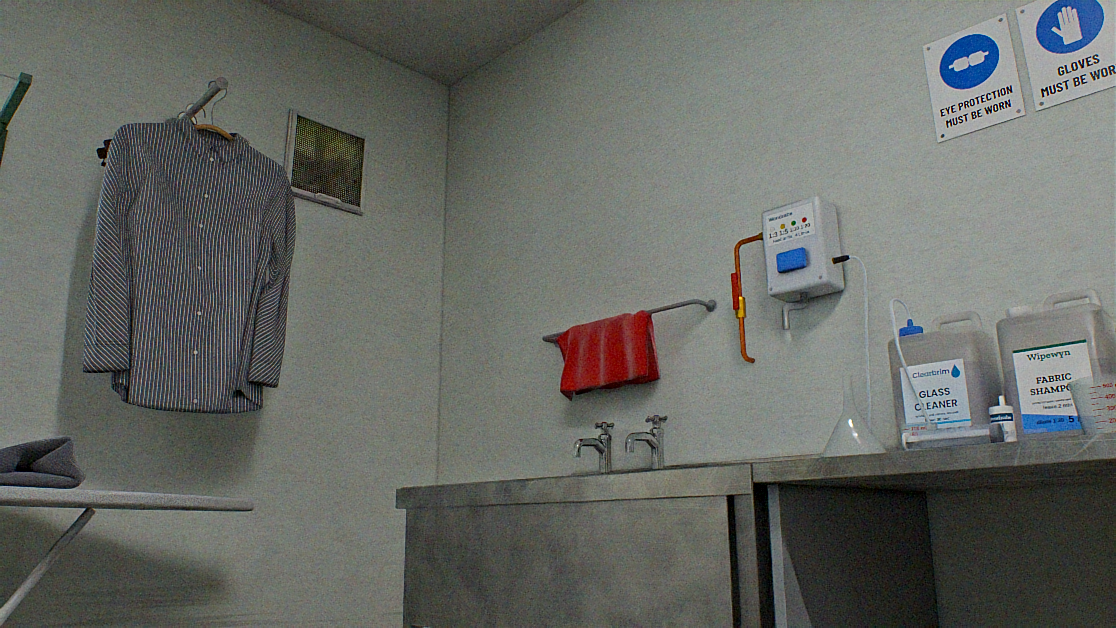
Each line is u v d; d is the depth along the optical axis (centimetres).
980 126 163.5
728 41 216.8
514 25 276.8
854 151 184.0
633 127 237.4
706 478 126.7
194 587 213.1
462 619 163.6
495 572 159.0
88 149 214.5
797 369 185.1
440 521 174.4
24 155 202.7
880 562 139.2
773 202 197.7
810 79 195.9
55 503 152.6
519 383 254.0
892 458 104.1
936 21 174.5
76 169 211.4
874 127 181.4
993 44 164.2
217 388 193.8
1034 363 132.0
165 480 213.2
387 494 261.1
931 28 175.1
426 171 298.4
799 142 195.2
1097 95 148.3
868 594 134.0
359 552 250.0
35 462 159.0
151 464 211.5
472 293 280.0
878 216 177.1
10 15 205.7
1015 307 139.6
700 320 207.6
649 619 130.4
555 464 236.2
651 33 238.8
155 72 231.8
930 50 174.2
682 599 126.6
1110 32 147.9
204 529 218.0
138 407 211.9
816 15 197.7
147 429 212.5
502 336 264.1
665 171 225.2
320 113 270.1
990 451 95.5
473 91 302.0
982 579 148.7
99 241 181.4
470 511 167.7
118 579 200.2
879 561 139.0
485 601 159.6
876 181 178.8
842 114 187.9
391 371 271.2
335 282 262.3
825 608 123.1
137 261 186.2
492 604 158.0
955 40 170.4
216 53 246.8
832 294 182.0
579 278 242.7
